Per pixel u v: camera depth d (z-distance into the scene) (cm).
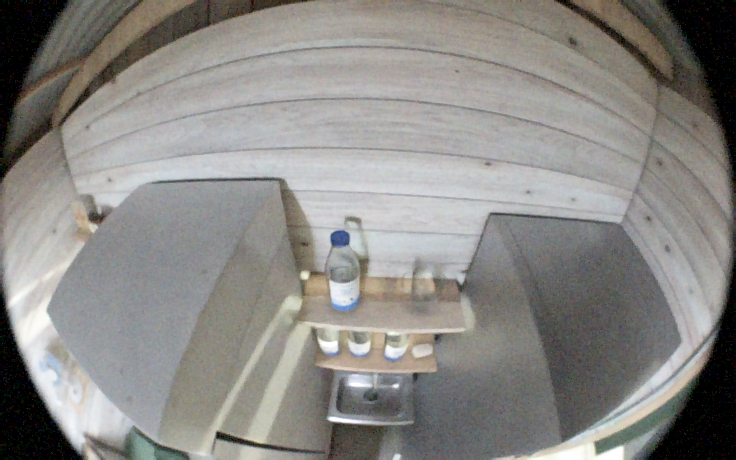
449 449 56.0
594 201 59.4
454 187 62.3
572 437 16.0
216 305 33.9
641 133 40.4
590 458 62.1
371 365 90.6
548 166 55.4
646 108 34.3
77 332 17.5
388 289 78.9
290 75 48.0
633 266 43.2
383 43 43.2
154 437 12.0
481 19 36.8
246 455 30.8
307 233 74.4
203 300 31.5
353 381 125.4
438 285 79.9
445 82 47.1
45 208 42.1
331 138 56.9
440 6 36.5
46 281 38.5
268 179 64.3
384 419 98.9
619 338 27.6
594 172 53.6
